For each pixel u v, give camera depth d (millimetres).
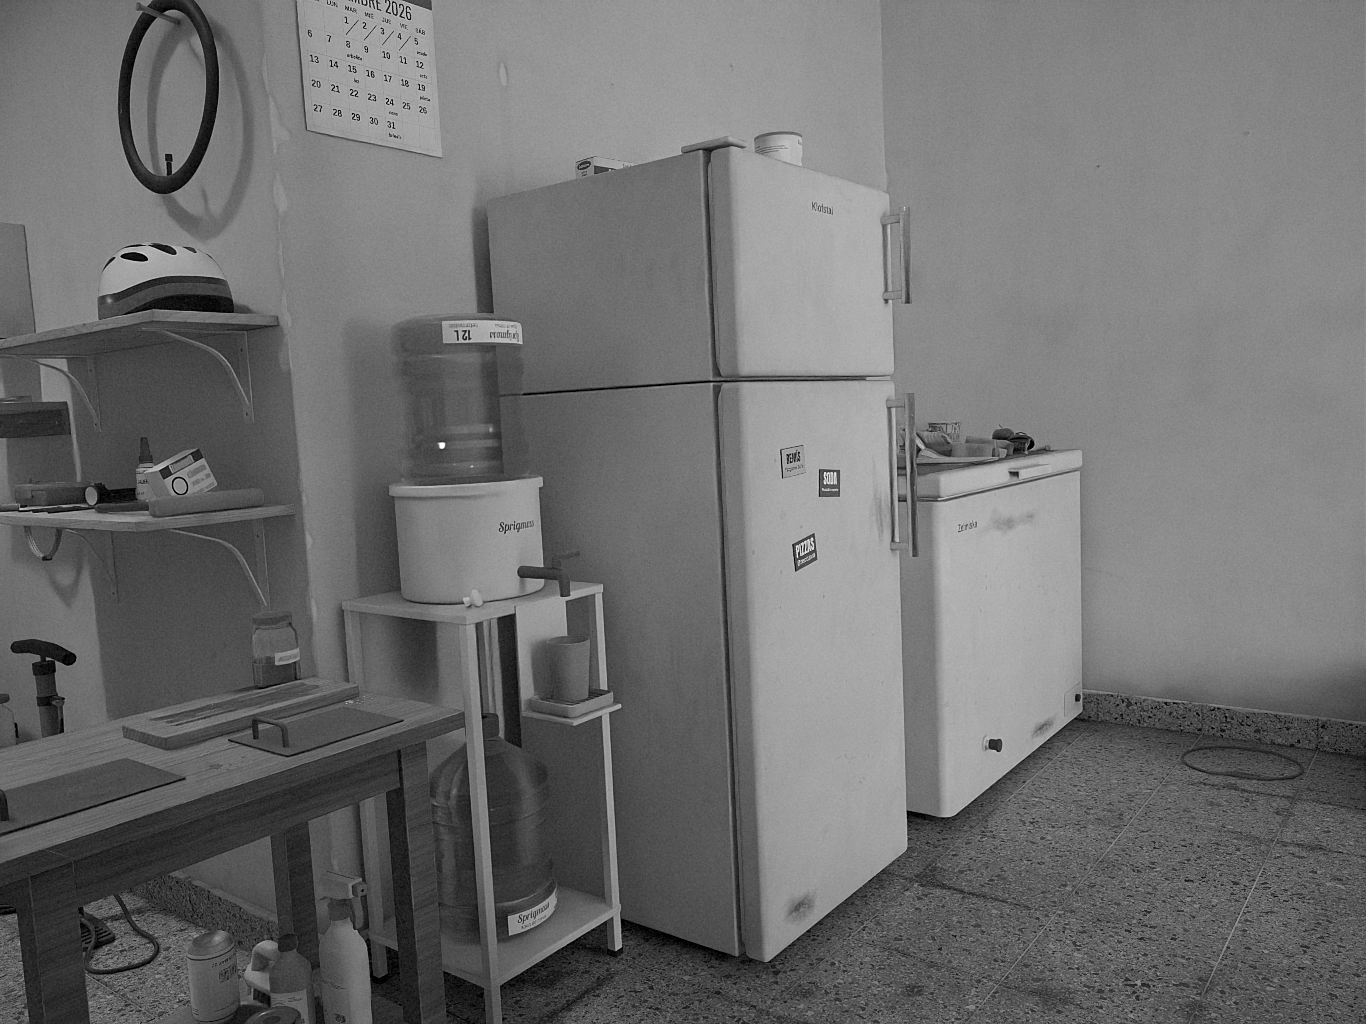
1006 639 2771
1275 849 2356
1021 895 2196
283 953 1494
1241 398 3008
